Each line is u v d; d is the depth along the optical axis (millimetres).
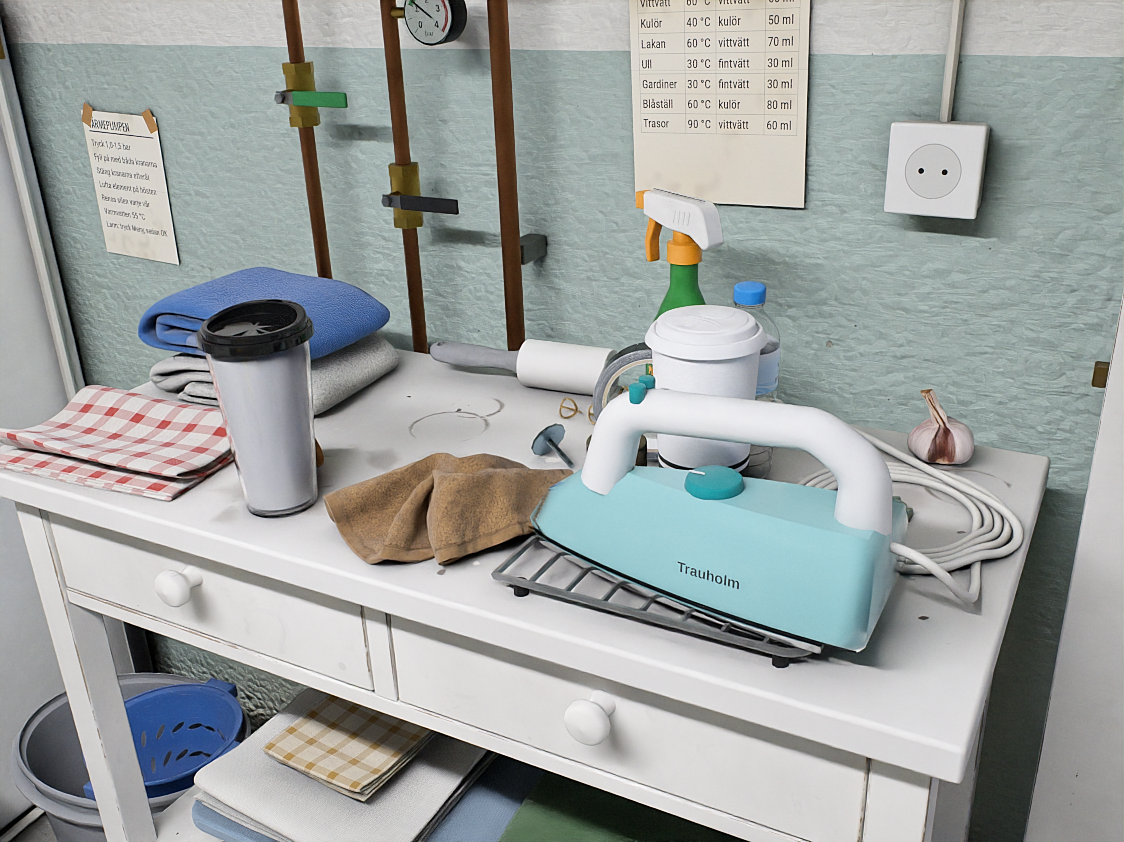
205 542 911
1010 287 1047
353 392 1162
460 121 1267
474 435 1071
